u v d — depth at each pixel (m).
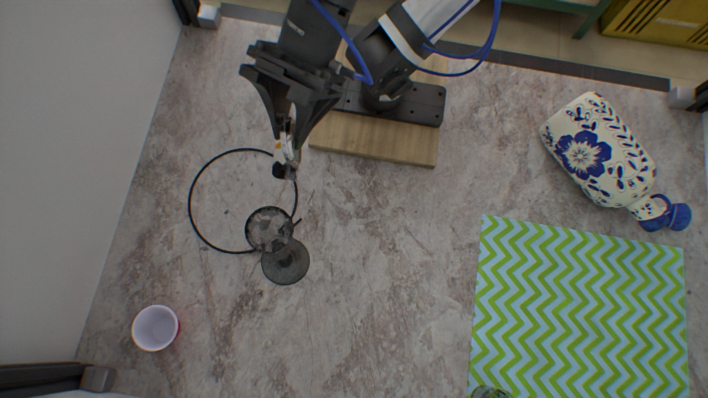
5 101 0.430
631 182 0.633
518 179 0.724
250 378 0.624
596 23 1.677
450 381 0.634
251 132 0.727
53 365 0.558
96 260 0.635
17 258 0.481
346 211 0.697
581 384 0.637
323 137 0.715
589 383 0.638
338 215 0.695
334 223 0.691
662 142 0.754
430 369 0.638
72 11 0.500
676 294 0.679
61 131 0.516
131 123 0.665
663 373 0.646
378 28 0.596
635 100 0.775
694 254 0.702
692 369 0.653
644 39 1.650
